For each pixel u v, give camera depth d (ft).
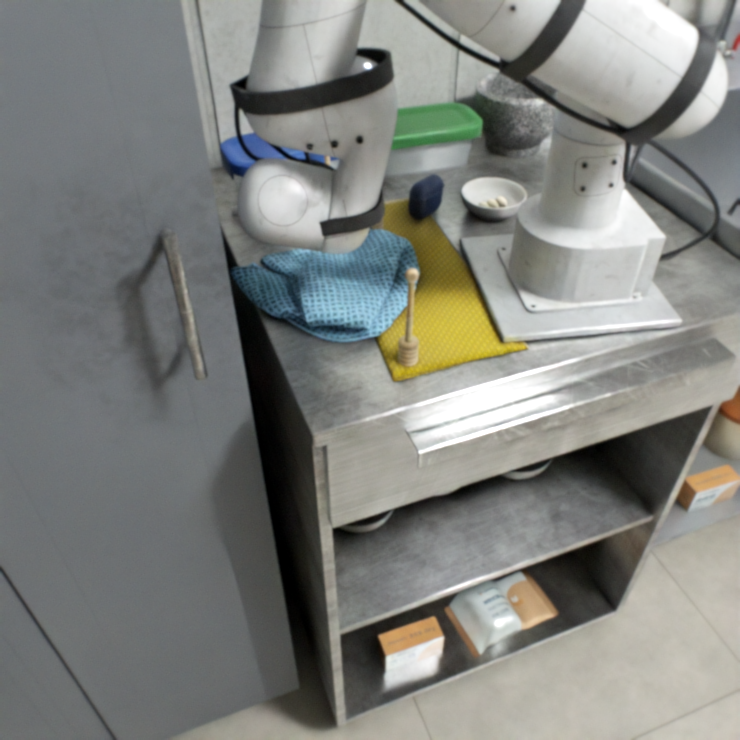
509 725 3.994
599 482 3.742
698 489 4.367
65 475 2.299
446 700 4.102
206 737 3.960
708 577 4.689
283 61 1.715
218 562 2.915
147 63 1.594
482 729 3.979
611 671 4.221
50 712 3.178
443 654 3.993
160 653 3.199
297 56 1.700
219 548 2.856
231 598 3.123
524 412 2.263
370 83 1.769
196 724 3.782
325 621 3.062
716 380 2.739
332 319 2.333
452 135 3.147
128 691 3.308
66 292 1.883
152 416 2.274
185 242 1.918
